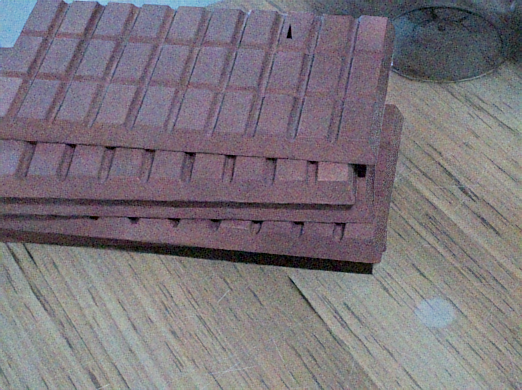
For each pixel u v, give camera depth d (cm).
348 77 45.7
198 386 40.3
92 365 41.1
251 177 42.8
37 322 42.6
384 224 44.0
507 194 46.4
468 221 45.4
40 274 44.3
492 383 39.9
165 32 48.4
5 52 48.8
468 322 41.8
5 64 46.8
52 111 45.0
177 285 43.6
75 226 44.4
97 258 44.8
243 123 43.7
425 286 43.1
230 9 49.0
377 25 47.8
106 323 42.5
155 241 44.0
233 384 40.3
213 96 45.0
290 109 44.2
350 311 42.4
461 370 40.4
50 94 45.4
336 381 40.2
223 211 43.5
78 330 42.3
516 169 47.4
